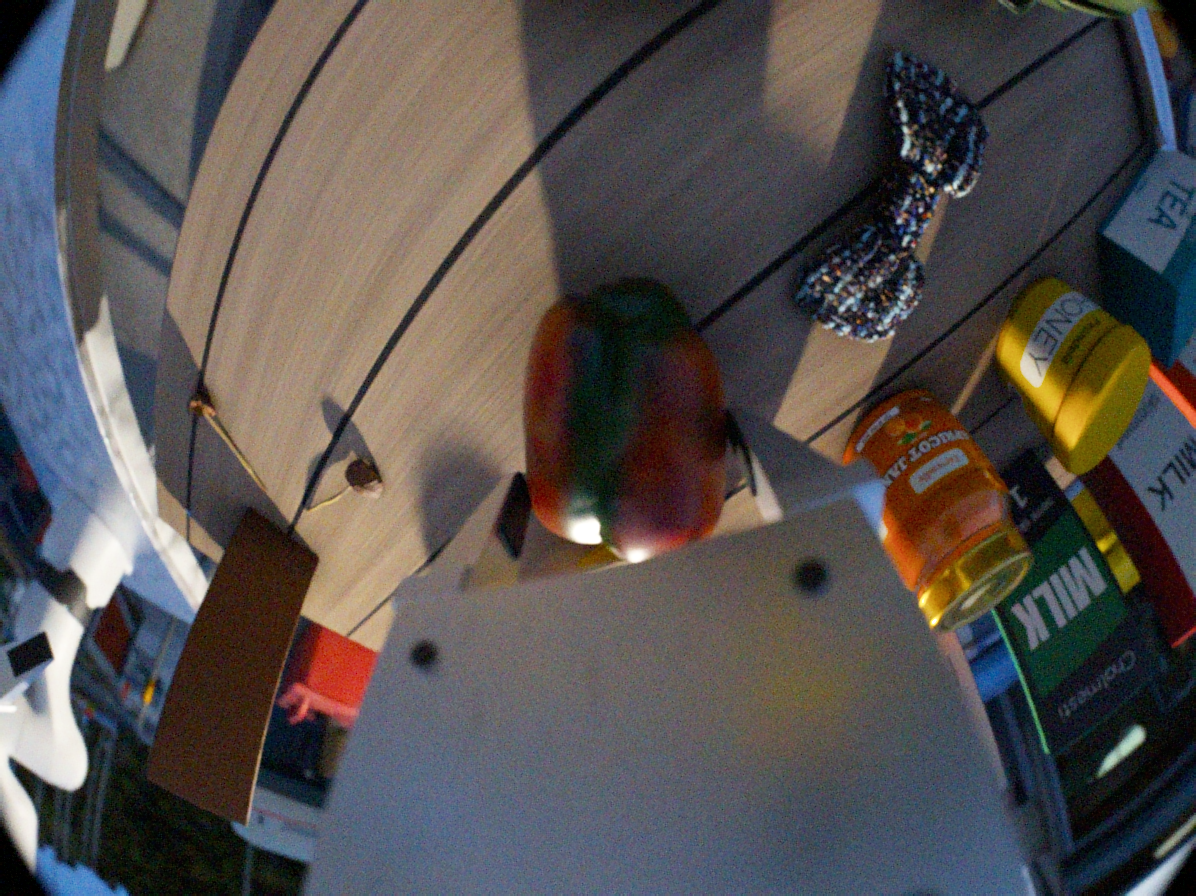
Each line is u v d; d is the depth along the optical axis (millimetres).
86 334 175
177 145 575
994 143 106
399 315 160
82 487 266
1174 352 85
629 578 80
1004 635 214
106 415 224
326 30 84
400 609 92
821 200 135
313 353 167
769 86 110
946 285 154
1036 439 221
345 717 857
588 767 52
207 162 102
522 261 151
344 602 305
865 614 55
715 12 93
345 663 857
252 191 116
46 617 177
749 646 60
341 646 874
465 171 127
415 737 62
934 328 169
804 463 104
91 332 181
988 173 116
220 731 144
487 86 109
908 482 162
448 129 117
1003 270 144
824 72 103
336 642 869
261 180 114
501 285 156
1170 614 88
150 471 317
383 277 149
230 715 155
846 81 104
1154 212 71
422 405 189
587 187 134
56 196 86
